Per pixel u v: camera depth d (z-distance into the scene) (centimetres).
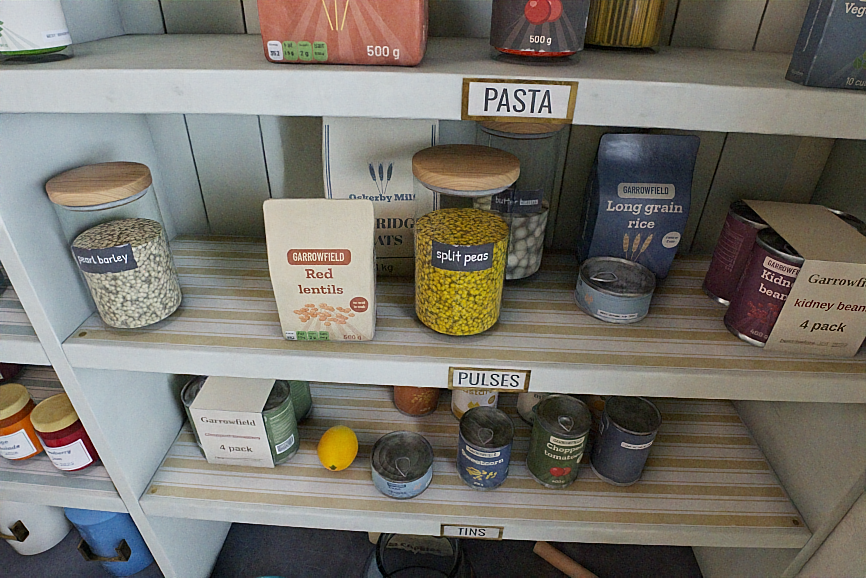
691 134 61.5
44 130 47.1
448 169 43.6
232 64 37.4
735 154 62.5
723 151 62.4
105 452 59.5
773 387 48.8
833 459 59.6
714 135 61.4
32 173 46.0
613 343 52.4
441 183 43.1
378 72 35.1
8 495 66.2
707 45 56.0
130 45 48.2
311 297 48.3
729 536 62.6
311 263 46.7
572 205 67.3
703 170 63.8
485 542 94.0
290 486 67.4
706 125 35.8
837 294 47.4
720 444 74.7
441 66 37.7
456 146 49.5
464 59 41.2
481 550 92.6
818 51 34.3
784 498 66.6
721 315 57.1
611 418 64.5
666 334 53.9
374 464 66.6
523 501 66.2
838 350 50.7
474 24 56.2
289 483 67.8
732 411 80.6
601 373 48.8
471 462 65.4
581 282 56.8
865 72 34.7
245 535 94.0
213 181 68.0
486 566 90.0
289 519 64.8
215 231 72.1
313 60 37.0
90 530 78.2
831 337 50.0
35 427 62.7
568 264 66.7
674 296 60.4
